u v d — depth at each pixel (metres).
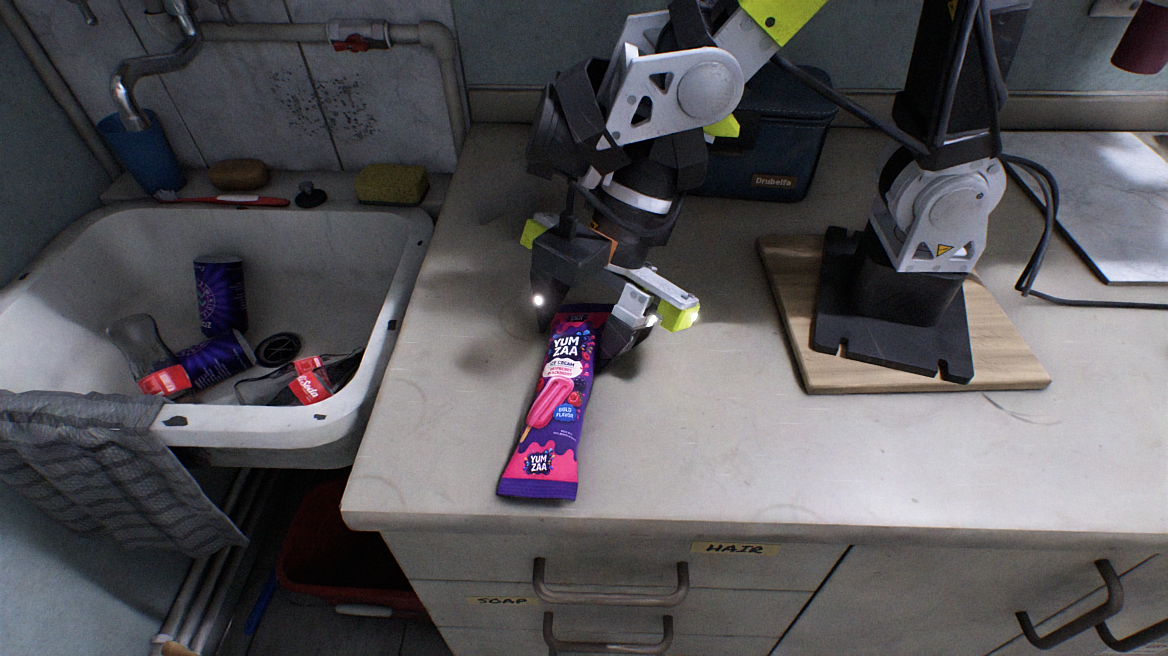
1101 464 0.460
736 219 0.676
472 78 0.798
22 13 0.746
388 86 0.800
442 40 0.729
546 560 0.537
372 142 0.862
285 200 0.829
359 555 1.309
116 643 0.937
